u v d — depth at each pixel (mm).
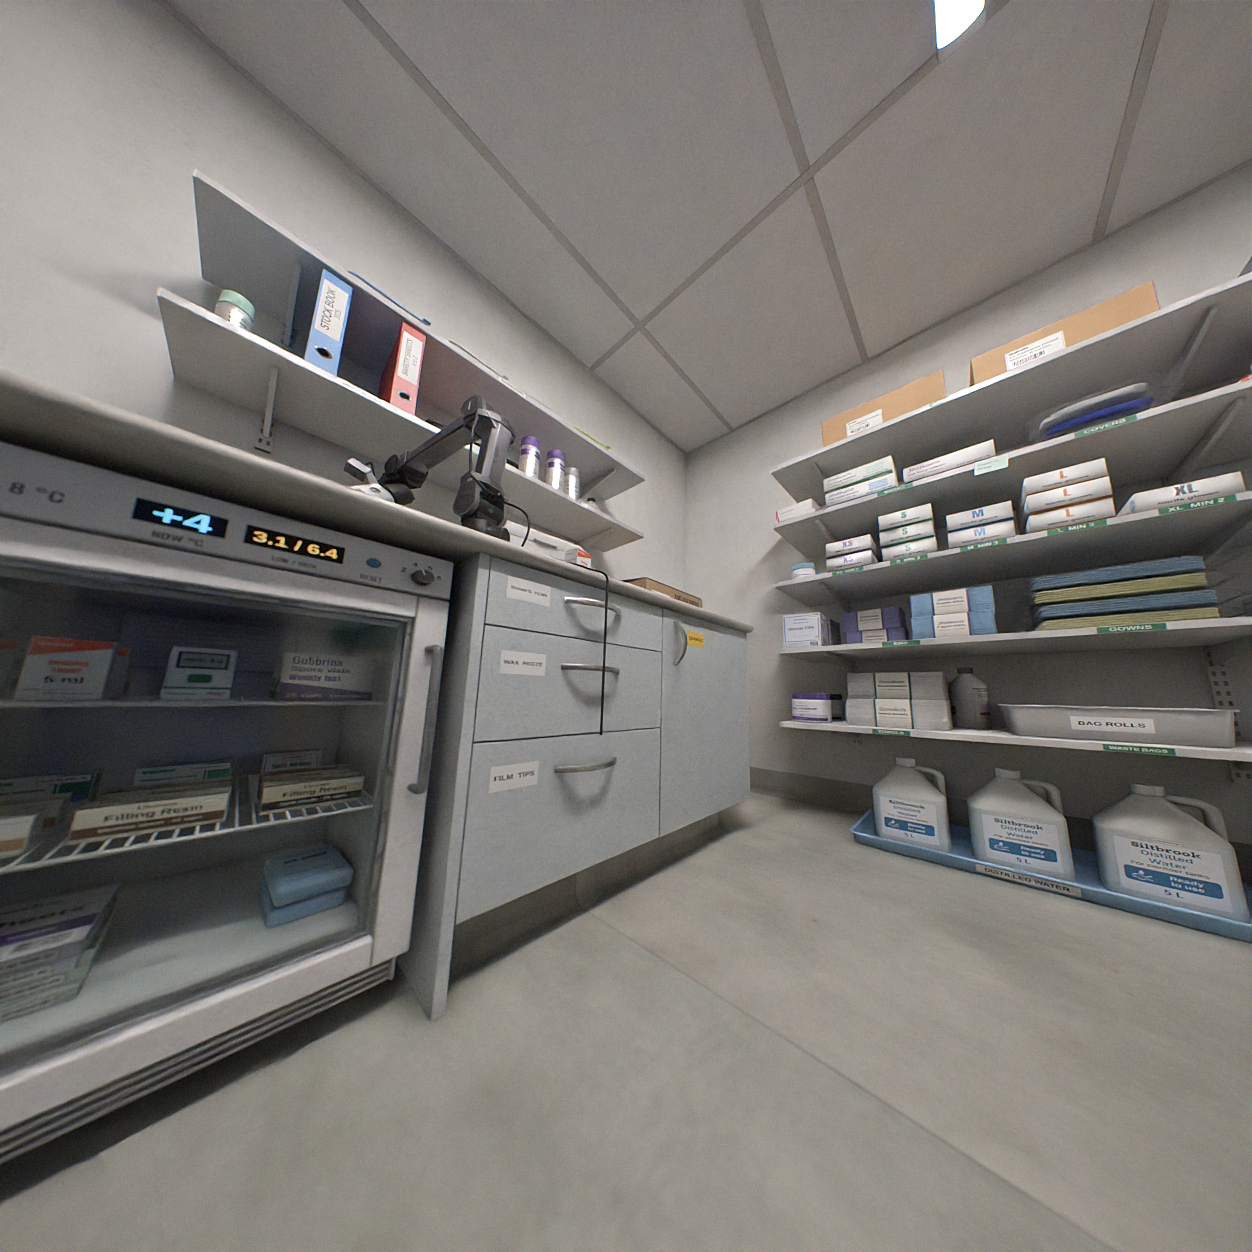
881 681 1128
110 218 700
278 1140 338
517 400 1079
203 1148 331
